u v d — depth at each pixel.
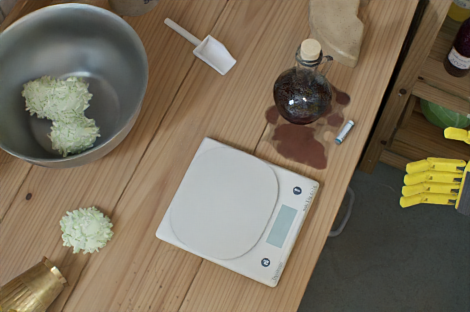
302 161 1.027
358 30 1.086
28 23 1.001
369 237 1.874
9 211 0.991
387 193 1.926
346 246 1.863
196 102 1.067
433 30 1.277
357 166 1.959
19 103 1.039
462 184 0.921
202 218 0.967
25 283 0.884
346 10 1.102
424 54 1.356
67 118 1.001
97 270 0.958
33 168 1.020
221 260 0.947
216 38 1.115
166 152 1.032
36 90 1.022
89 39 1.053
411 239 1.871
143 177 1.016
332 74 1.089
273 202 0.977
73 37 1.052
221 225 0.963
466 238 1.872
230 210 0.972
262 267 0.943
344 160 1.029
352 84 1.082
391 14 1.139
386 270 1.835
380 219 1.895
